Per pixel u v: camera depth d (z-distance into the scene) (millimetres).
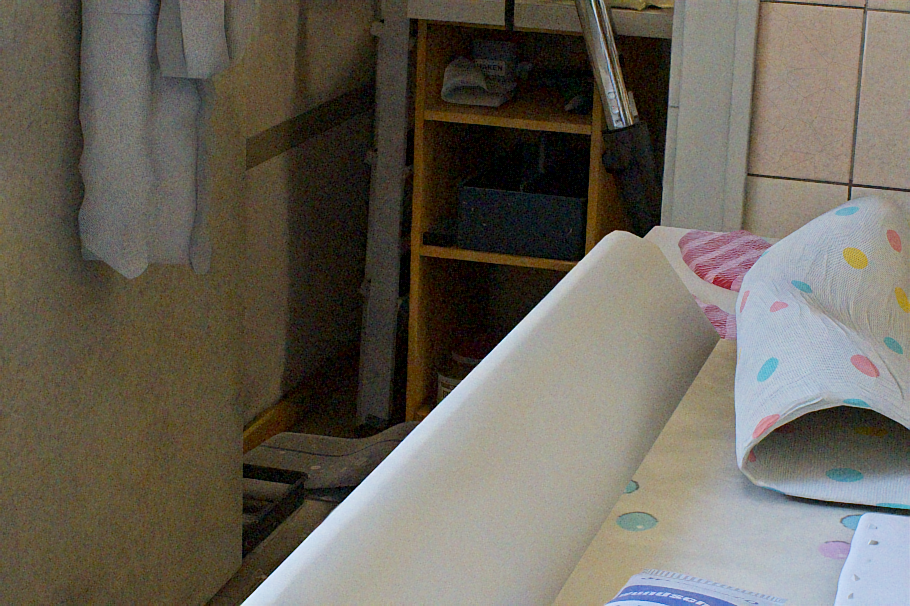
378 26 3564
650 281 1137
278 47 3608
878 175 1846
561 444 918
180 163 2435
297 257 3811
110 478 2669
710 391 1091
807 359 956
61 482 2525
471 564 788
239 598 3102
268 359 3729
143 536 2796
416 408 3741
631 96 2888
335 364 4040
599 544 886
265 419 3712
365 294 3691
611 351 1031
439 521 786
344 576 716
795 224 1878
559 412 936
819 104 1845
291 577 704
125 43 2367
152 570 2840
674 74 1876
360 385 3780
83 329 2542
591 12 2857
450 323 3888
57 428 2499
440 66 3650
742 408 968
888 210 1108
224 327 3014
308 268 3873
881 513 932
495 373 927
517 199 3584
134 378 2712
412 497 788
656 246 1180
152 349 2761
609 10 2868
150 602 2845
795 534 905
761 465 964
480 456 845
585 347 1005
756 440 939
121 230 2420
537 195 3568
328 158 3909
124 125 2394
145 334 2732
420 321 3705
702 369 1127
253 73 3513
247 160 3528
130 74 2376
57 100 2407
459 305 3932
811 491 941
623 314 1074
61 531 2540
